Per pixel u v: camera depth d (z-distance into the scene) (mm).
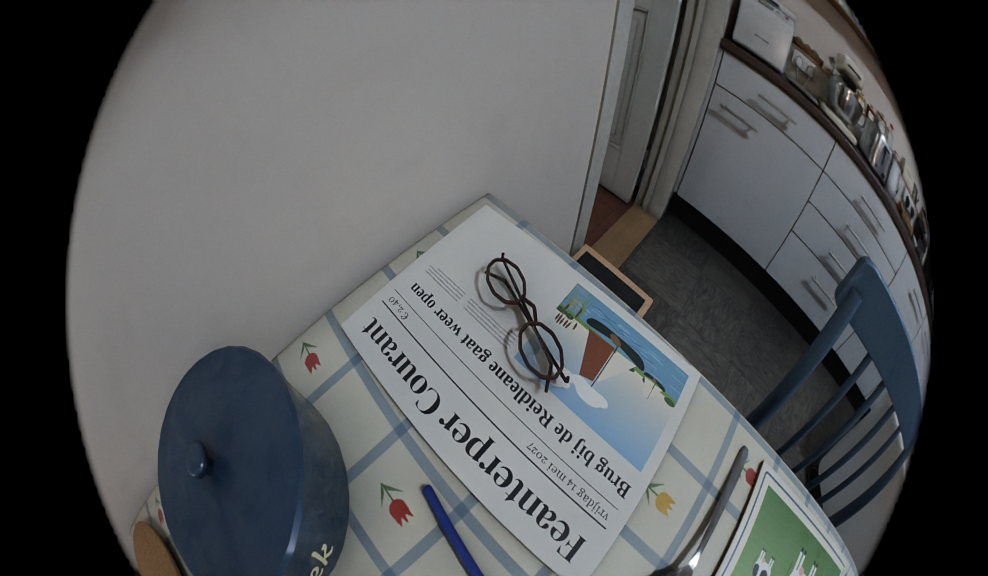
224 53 112
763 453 223
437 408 251
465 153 345
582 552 193
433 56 242
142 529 105
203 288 185
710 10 737
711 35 803
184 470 131
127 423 129
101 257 78
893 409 134
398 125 262
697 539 191
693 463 227
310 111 192
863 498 172
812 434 881
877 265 584
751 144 961
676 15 827
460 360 274
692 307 1236
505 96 335
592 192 658
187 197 142
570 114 447
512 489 219
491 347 281
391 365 269
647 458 229
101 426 84
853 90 423
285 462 152
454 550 197
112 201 76
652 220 1505
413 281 316
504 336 287
